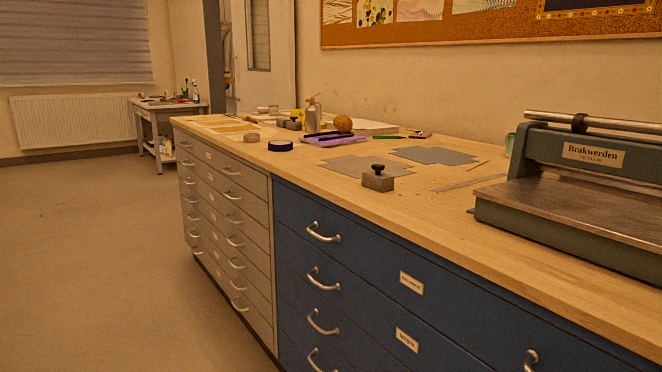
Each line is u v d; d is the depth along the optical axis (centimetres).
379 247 93.4
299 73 287.2
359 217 97.4
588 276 64.6
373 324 100.3
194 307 213.0
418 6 187.5
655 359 49.6
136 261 261.1
